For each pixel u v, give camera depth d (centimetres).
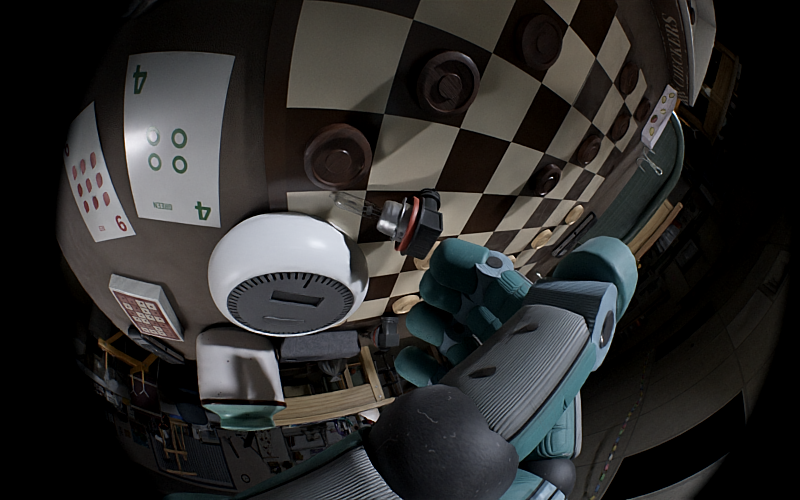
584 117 14.1
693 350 105.9
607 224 44.4
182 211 7.4
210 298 12.5
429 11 6.5
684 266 222.4
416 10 6.3
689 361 100.1
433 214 12.0
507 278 7.0
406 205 11.6
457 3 6.4
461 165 13.5
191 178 6.8
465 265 7.7
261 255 8.6
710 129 85.4
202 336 13.5
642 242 104.9
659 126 17.4
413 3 6.0
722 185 135.5
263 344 17.7
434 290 9.3
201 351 12.6
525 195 18.7
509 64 9.3
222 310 9.4
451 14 6.8
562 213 25.2
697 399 49.2
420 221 10.8
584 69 10.6
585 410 220.6
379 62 7.5
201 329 14.4
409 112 9.8
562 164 17.6
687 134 195.5
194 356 17.3
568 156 17.1
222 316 14.5
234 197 8.9
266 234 8.9
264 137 7.6
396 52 7.4
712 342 77.8
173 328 10.7
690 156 199.2
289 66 6.1
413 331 9.8
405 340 316.9
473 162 13.6
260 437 243.5
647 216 36.1
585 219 31.3
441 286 9.2
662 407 87.8
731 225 126.5
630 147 21.7
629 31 8.2
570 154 17.0
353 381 282.5
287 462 242.1
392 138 10.4
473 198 16.2
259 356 16.3
